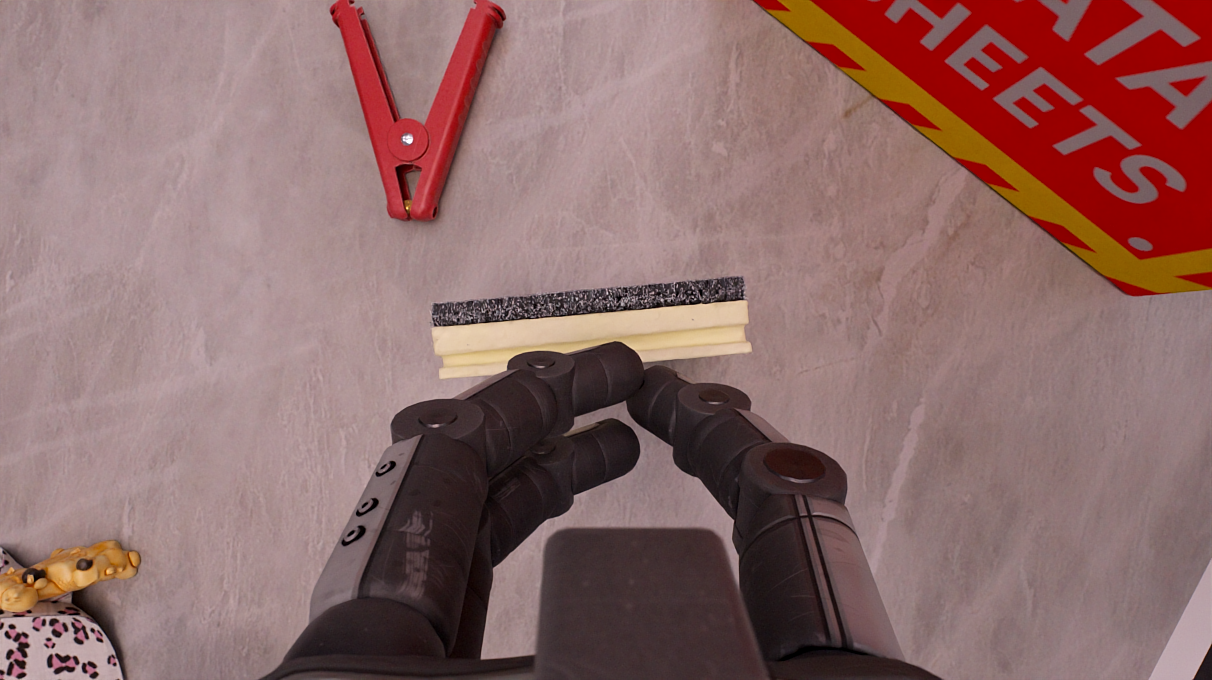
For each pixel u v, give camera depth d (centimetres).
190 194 31.0
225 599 31.0
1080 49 19.8
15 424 31.5
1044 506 29.1
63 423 31.4
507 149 30.3
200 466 31.0
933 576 29.4
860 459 29.5
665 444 29.9
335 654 6.2
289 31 30.8
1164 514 28.9
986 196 29.2
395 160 28.8
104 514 31.3
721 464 13.2
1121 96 20.2
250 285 30.9
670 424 15.5
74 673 31.1
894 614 29.5
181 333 31.1
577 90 30.1
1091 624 29.0
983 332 29.2
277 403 30.8
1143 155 21.5
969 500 29.3
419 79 30.5
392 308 30.6
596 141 30.1
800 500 11.0
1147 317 28.9
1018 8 20.1
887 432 29.5
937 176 29.3
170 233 31.1
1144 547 28.9
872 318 29.5
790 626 8.5
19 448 31.5
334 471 30.7
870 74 28.1
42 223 31.4
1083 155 23.4
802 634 8.3
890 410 29.4
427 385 30.5
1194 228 22.7
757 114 29.7
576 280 30.1
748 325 29.8
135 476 31.2
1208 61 17.4
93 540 31.3
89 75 31.3
